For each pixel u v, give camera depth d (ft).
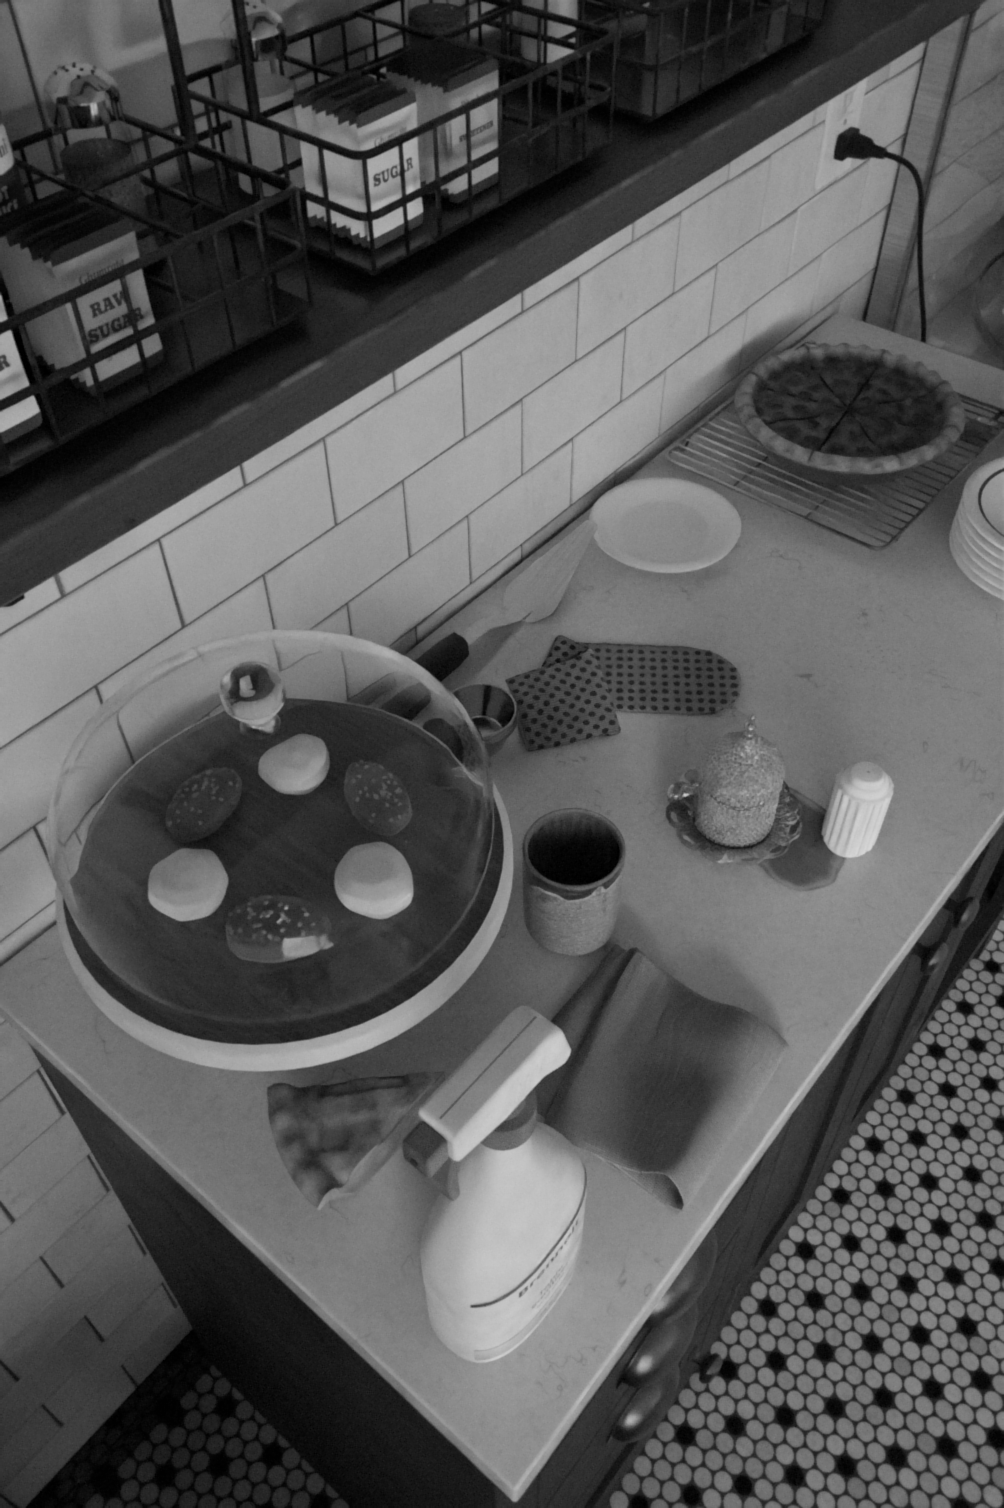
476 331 3.254
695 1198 2.558
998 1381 5.068
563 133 2.380
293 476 2.962
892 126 4.623
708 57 2.629
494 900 2.584
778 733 3.441
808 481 4.144
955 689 3.550
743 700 3.530
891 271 5.063
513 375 3.475
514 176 2.257
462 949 2.502
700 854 3.157
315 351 1.917
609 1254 2.484
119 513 1.731
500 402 3.486
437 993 2.449
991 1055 6.045
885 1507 4.775
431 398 3.236
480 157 2.101
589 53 2.189
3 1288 3.652
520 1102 1.864
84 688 2.760
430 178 2.192
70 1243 3.822
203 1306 4.081
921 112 4.638
